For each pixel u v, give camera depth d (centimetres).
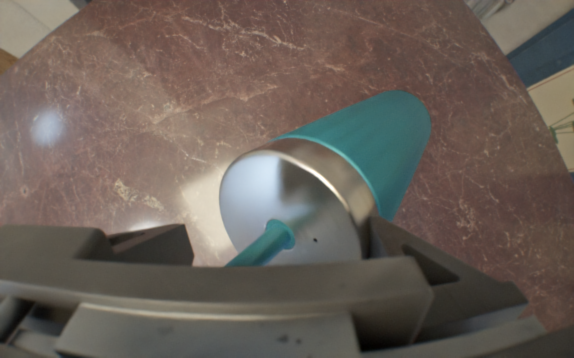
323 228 9.3
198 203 44.0
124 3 48.6
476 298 5.4
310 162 8.9
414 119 18.5
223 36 47.2
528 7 86.8
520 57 65.8
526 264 42.1
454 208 43.5
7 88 47.0
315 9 47.7
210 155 44.8
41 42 48.1
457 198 43.7
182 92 46.0
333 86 45.9
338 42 46.8
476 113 45.3
